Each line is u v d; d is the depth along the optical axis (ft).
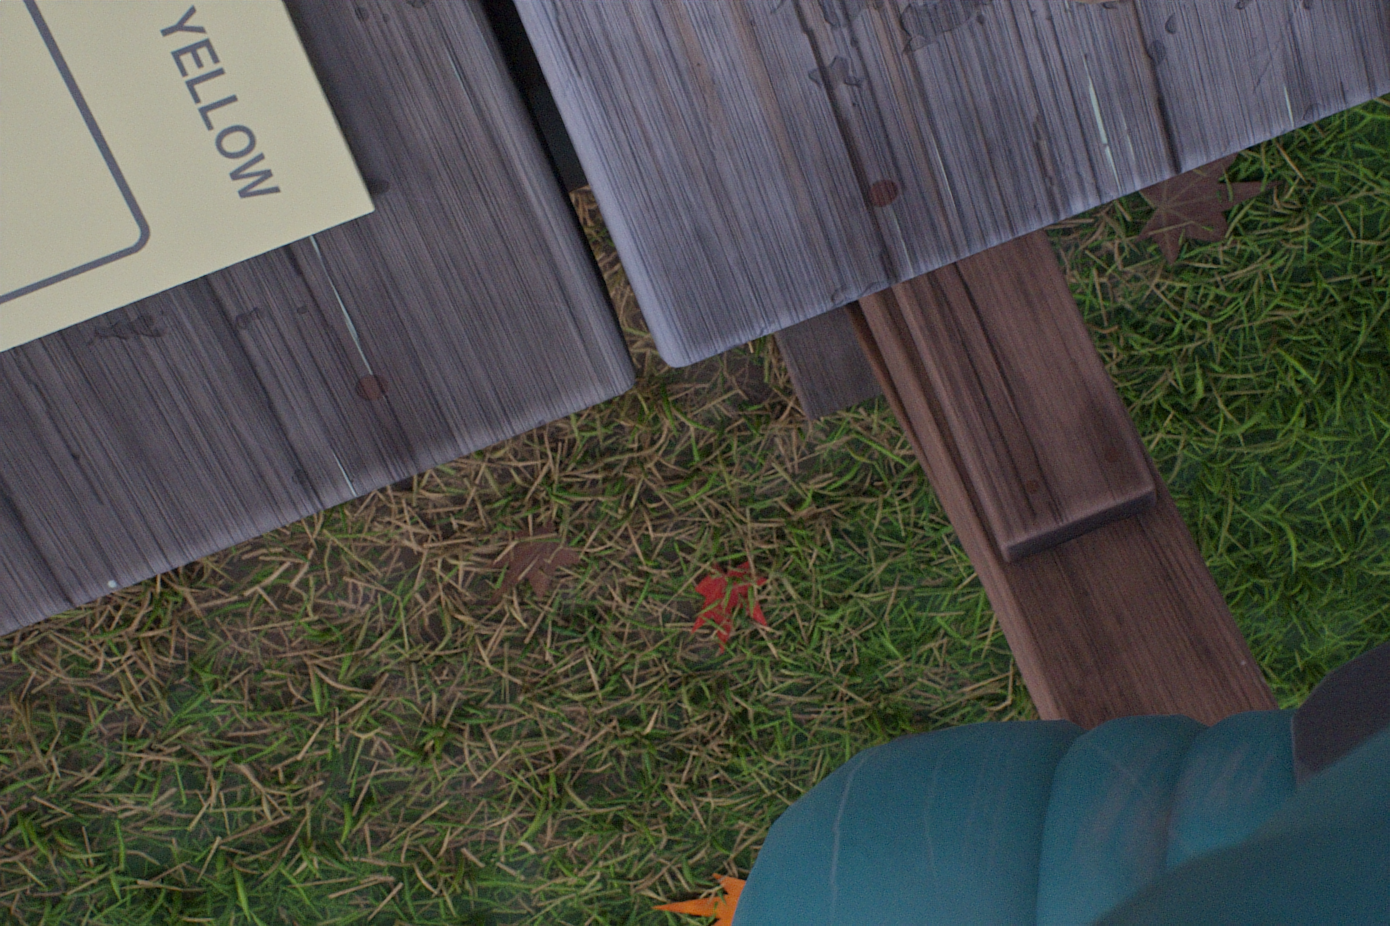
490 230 1.561
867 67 1.550
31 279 1.509
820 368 5.429
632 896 6.309
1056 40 1.565
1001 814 0.287
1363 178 5.590
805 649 6.002
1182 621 3.307
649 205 1.573
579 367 1.625
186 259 1.521
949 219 1.619
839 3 1.524
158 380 1.573
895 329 3.719
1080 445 3.405
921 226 1.617
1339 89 1.621
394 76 1.496
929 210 1.612
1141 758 0.287
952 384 3.452
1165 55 1.585
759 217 1.592
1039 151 1.604
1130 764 0.287
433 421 1.626
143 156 1.481
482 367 1.612
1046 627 3.353
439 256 1.564
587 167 1.556
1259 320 5.751
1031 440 3.416
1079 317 3.456
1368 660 0.294
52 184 1.479
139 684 5.697
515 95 1.522
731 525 5.757
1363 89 1.625
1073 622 3.347
